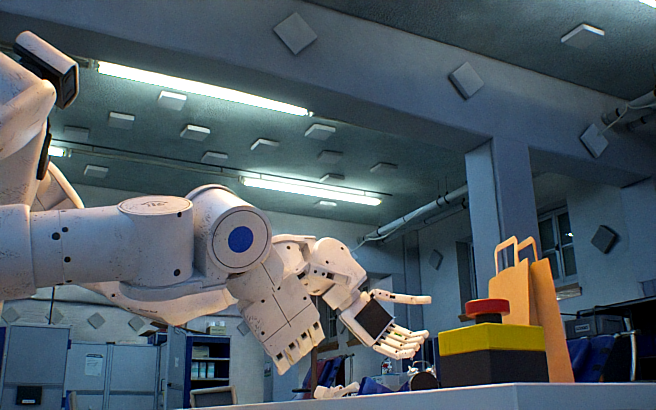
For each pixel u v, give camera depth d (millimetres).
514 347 537
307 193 9590
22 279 584
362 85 5496
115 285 1098
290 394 10122
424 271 11819
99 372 8445
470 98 6073
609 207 8278
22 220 589
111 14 4585
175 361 7113
